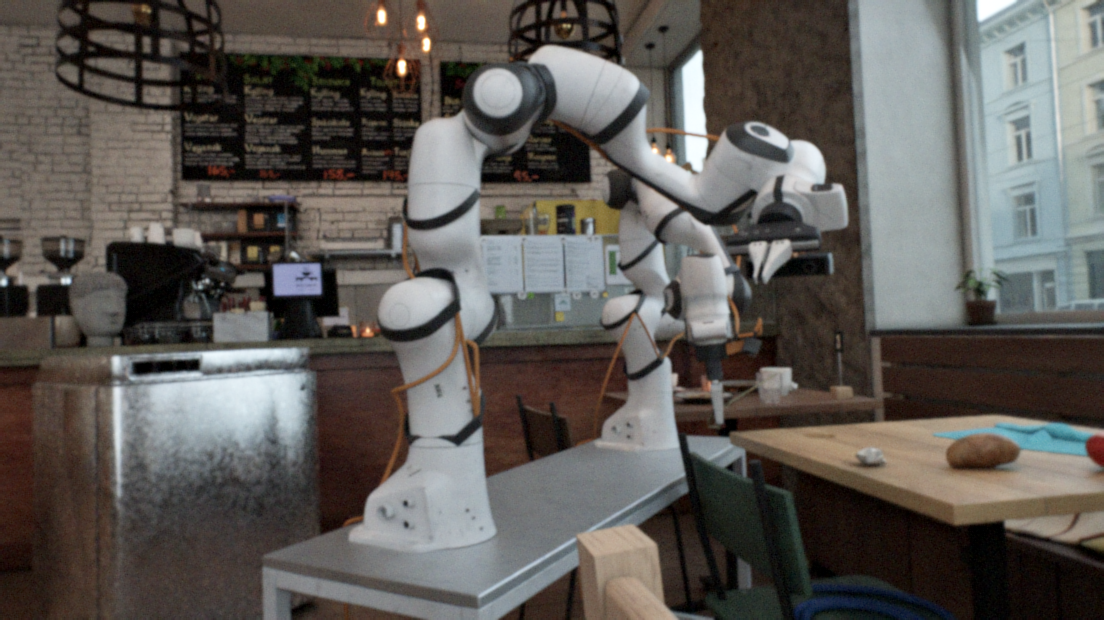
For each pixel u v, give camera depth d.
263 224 5.976
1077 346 2.069
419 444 1.032
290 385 2.561
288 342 3.396
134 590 2.129
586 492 1.316
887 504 2.306
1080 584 1.630
